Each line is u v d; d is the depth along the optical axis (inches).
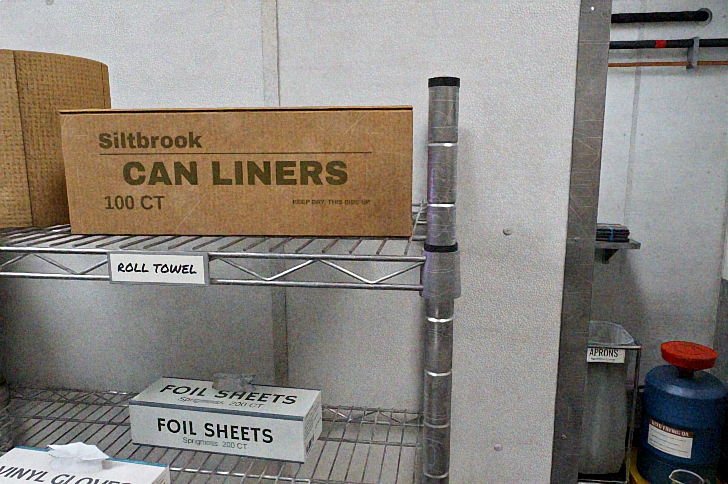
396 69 35.20
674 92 113.26
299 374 40.06
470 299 37.24
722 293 117.37
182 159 21.31
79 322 41.89
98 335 41.86
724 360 115.93
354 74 35.63
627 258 120.64
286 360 39.87
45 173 24.59
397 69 35.19
